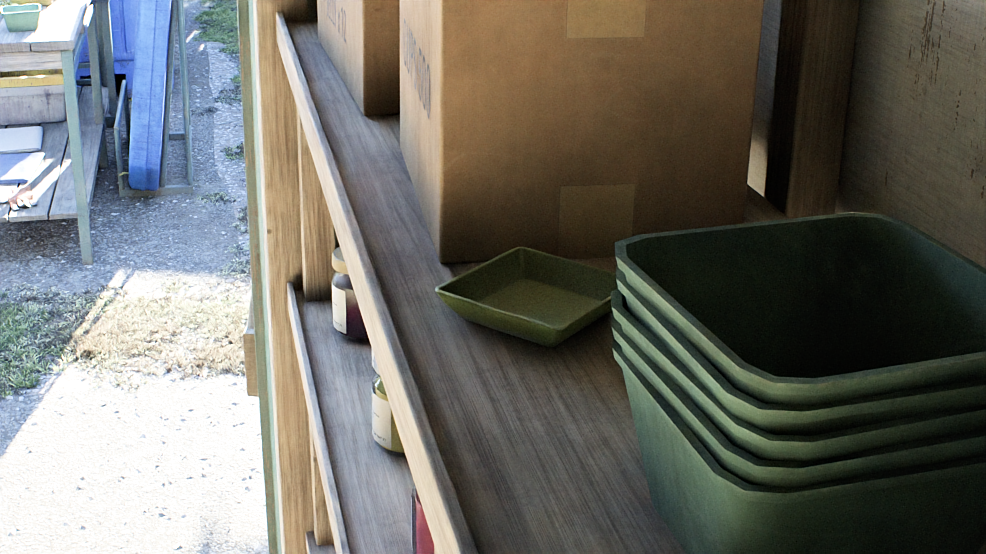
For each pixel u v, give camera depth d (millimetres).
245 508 3345
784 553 472
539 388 677
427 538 1072
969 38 750
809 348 586
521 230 826
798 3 880
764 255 570
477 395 669
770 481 452
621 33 785
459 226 819
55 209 4758
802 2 874
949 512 484
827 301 584
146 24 5042
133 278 4707
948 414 457
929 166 806
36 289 4578
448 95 784
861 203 896
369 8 1096
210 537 3222
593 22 779
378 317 729
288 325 1649
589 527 560
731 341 573
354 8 1134
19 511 3304
